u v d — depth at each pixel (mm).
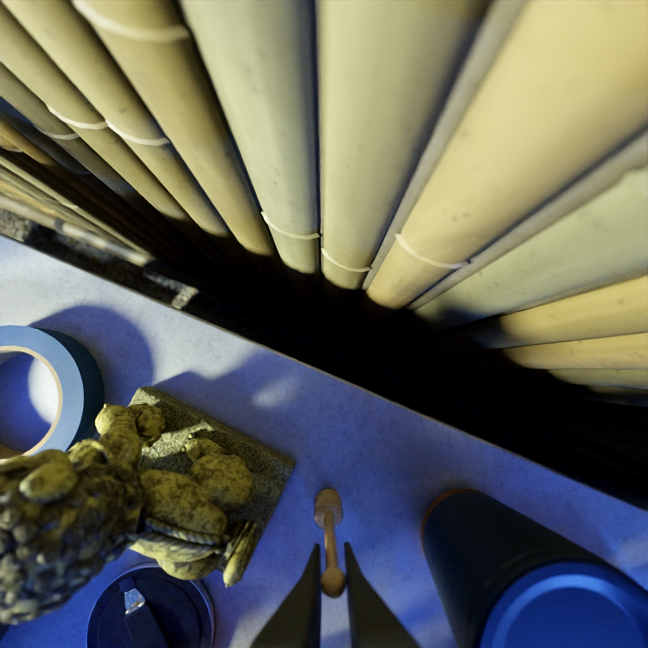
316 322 756
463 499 246
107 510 153
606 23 68
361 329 572
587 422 551
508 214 137
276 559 272
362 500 277
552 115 89
